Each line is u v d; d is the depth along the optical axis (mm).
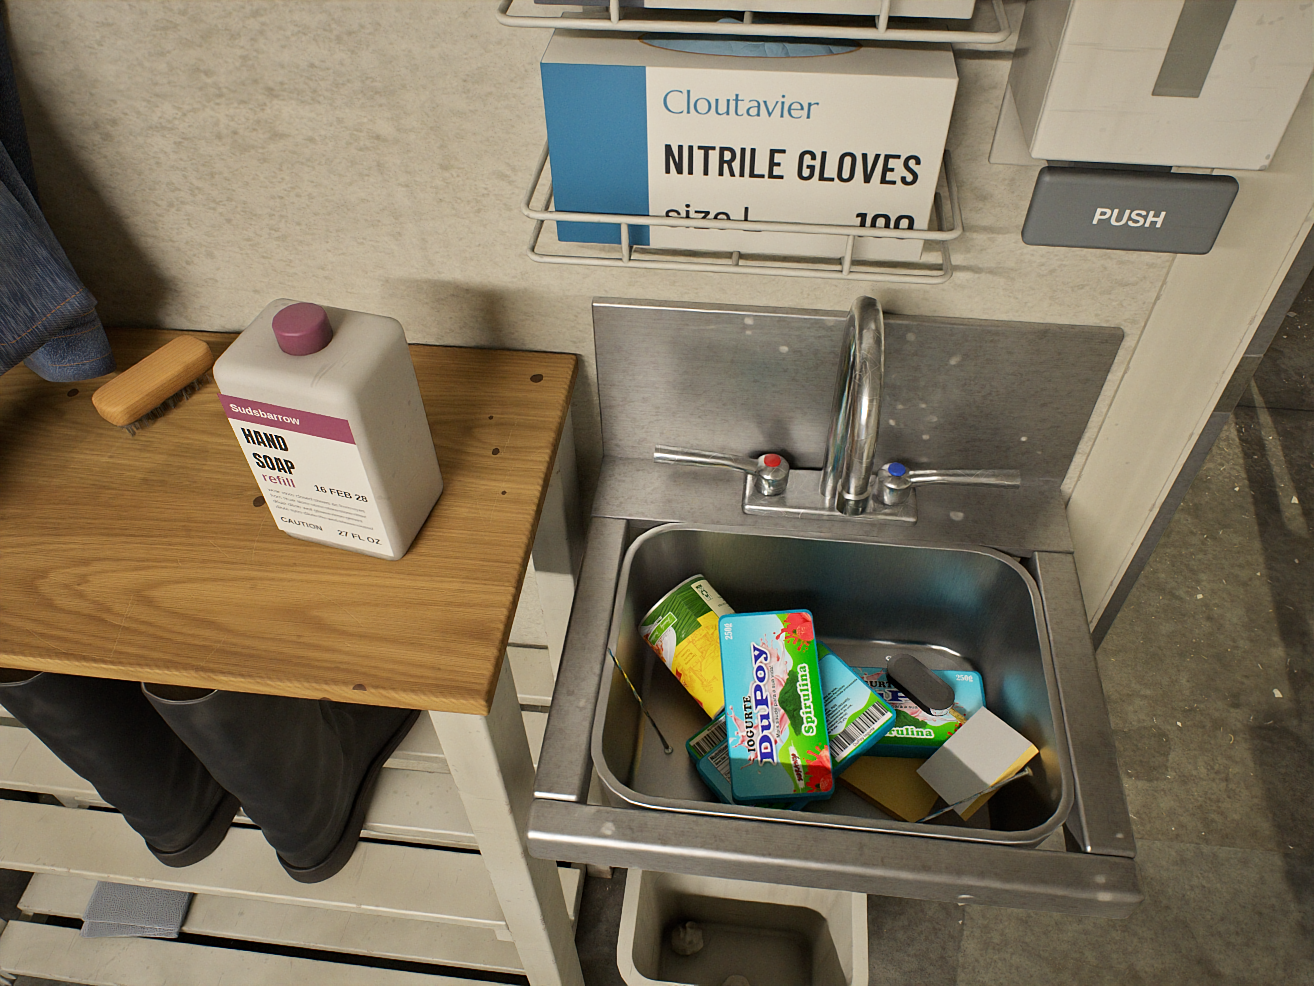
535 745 1067
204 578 663
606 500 862
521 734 755
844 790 809
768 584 873
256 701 757
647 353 804
